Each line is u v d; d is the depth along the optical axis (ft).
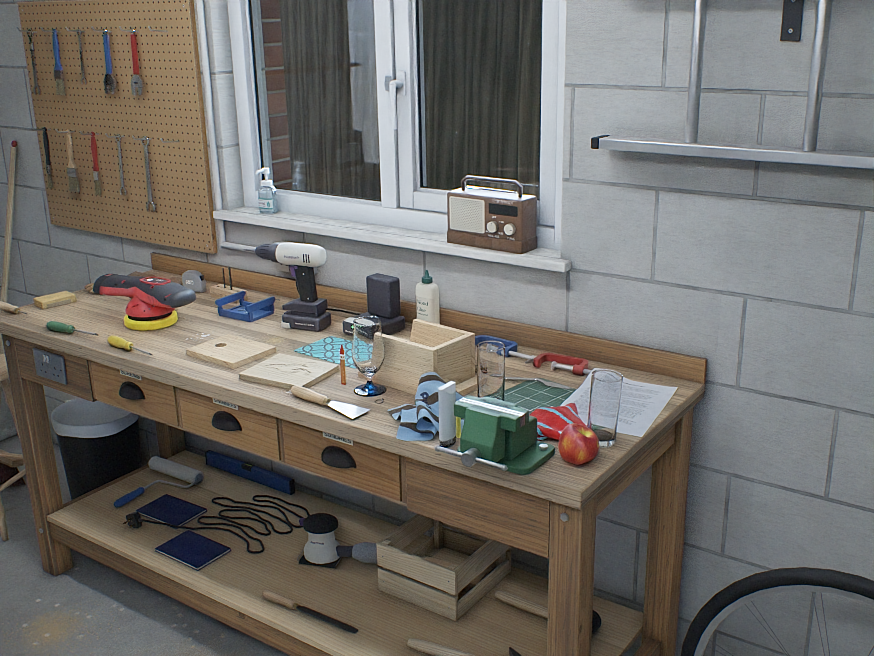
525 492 6.115
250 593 8.720
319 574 8.991
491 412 6.005
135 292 8.969
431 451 6.486
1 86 11.884
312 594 8.687
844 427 6.968
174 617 9.641
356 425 6.851
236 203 10.193
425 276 8.418
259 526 9.843
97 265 11.759
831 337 6.842
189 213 10.389
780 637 7.745
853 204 6.507
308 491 10.640
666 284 7.466
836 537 7.234
